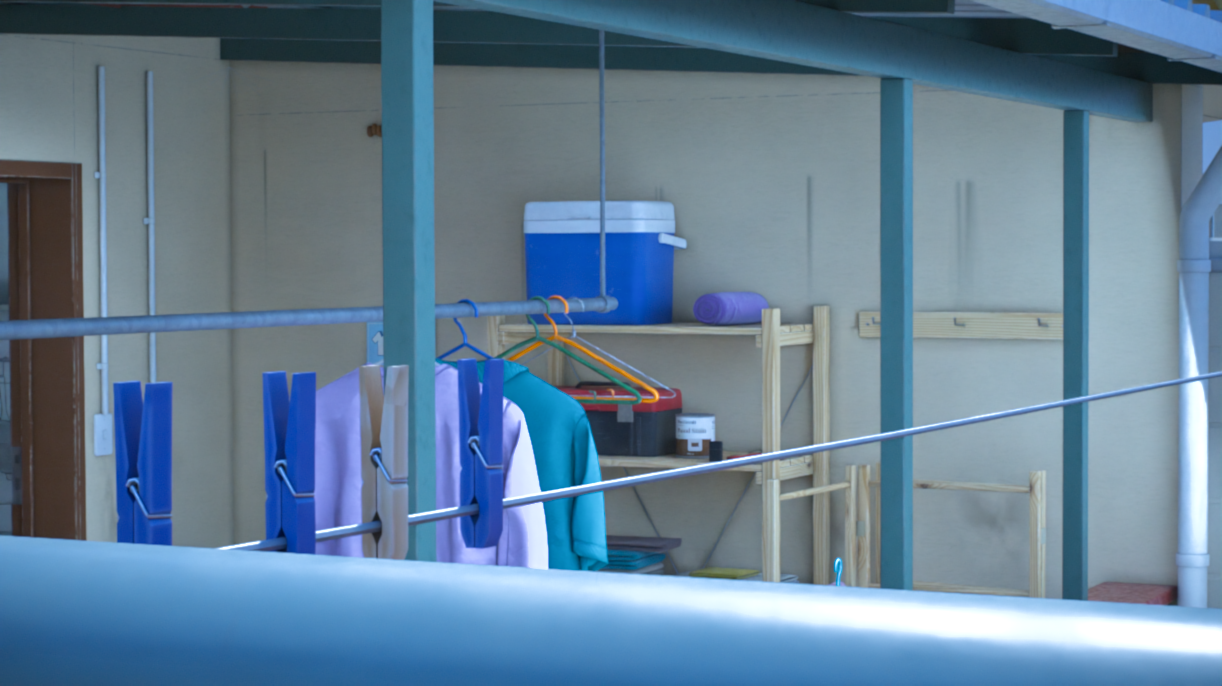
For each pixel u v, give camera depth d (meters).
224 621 0.347
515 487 3.974
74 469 7.095
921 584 6.674
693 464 6.632
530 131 7.270
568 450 4.172
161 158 7.437
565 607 0.328
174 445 7.513
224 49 7.686
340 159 7.568
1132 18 4.966
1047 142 6.575
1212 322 6.398
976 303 6.678
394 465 0.888
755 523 6.991
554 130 7.234
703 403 7.051
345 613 0.340
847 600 0.317
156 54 7.408
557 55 7.166
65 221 7.079
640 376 7.137
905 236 4.793
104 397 7.184
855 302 6.834
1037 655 0.297
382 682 0.331
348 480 4.125
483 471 0.950
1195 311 6.310
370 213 7.526
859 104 6.809
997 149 6.637
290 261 7.662
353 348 7.570
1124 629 0.297
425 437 3.202
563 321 6.874
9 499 8.182
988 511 6.684
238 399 7.767
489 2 3.336
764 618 0.316
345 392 4.128
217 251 7.696
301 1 4.986
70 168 7.054
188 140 7.556
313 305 7.630
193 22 6.421
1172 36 5.254
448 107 7.391
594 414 6.865
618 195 7.149
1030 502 6.438
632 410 6.819
